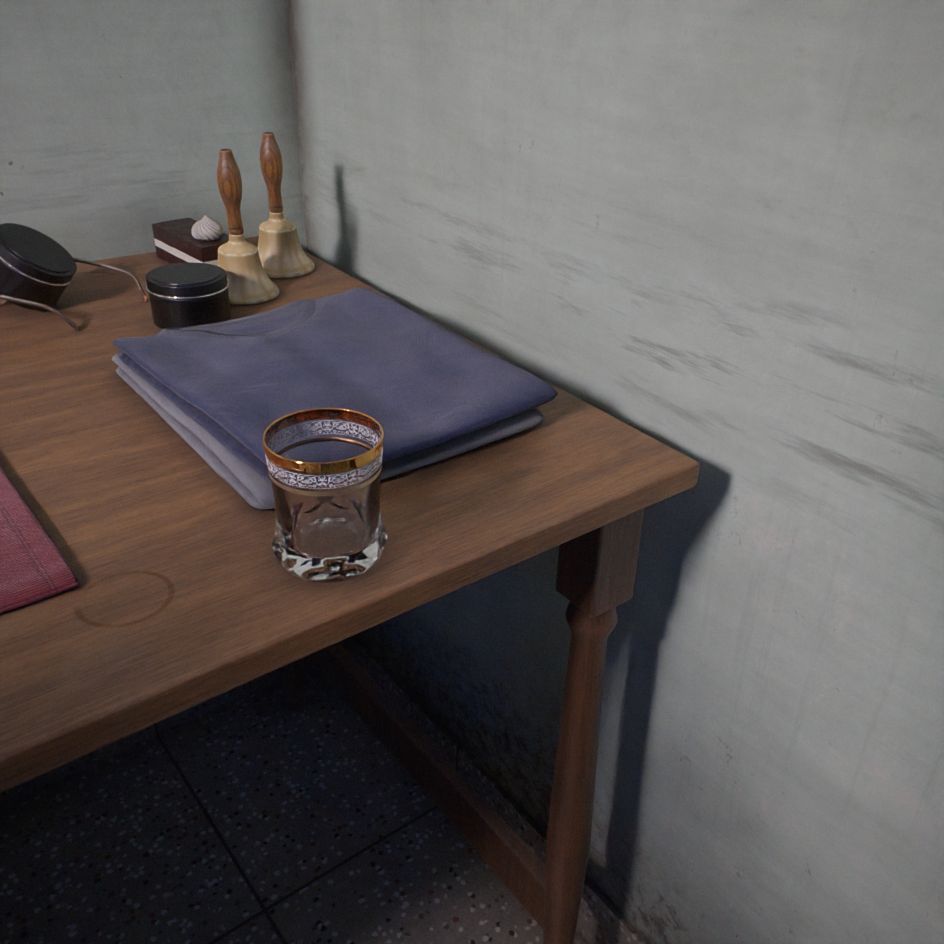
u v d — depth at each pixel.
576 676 0.911
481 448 0.808
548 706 1.221
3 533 0.671
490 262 1.051
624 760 1.121
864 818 0.855
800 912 0.958
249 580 0.639
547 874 1.061
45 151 1.136
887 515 0.743
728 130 0.758
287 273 1.164
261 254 1.169
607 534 0.808
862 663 0.805
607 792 1.169
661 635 1.001
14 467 0.758
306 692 1.684
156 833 1.430
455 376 0.854
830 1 0.667
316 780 1.517
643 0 0.790
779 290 0.761
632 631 1.038
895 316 0.691
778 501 0.823
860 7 0.652
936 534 0.716
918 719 0.778
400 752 1.329
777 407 0.795
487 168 1.009
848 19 0.661
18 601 0.610
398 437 0.752
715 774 0.997
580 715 0.931
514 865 1.146
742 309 0.795
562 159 0.915
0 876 1.370
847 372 0.734
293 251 1.170
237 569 0.650
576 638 0.891
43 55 1.097
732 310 0.803
